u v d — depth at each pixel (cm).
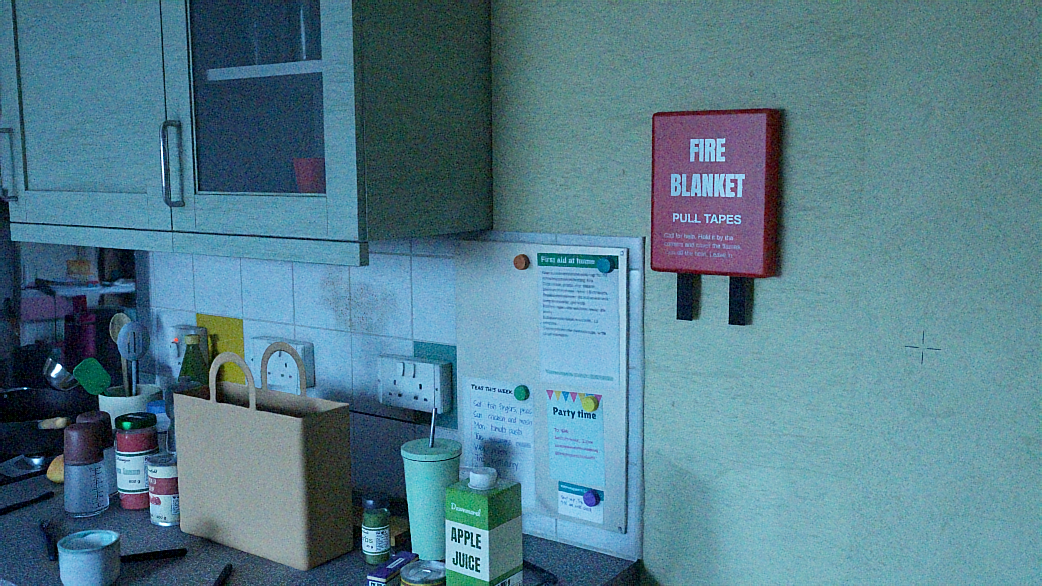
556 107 155.7
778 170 136.6
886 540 127.9
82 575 142.7
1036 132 113.0
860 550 130.0
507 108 161.0
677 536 152.0
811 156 133.8
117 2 165.6
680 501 151.1
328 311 188.6
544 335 160.0
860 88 129.2
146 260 219.2
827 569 139.1
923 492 124.6
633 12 146.4
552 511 163.1
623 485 154.8
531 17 156.4
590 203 154.2
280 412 167.2
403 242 176.0
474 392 169.5
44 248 241.9
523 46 157.9
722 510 147.2
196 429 163.5
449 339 172.5
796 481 140.2
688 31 141.8
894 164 122.2
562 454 160.6
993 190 116.2
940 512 123.7
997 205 116.1
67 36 174.8
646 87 146.5
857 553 130.3
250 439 156.0
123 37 165.8
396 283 178.0
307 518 151.6
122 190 170.7
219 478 161.6
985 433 119.7
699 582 150.8
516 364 163.9
